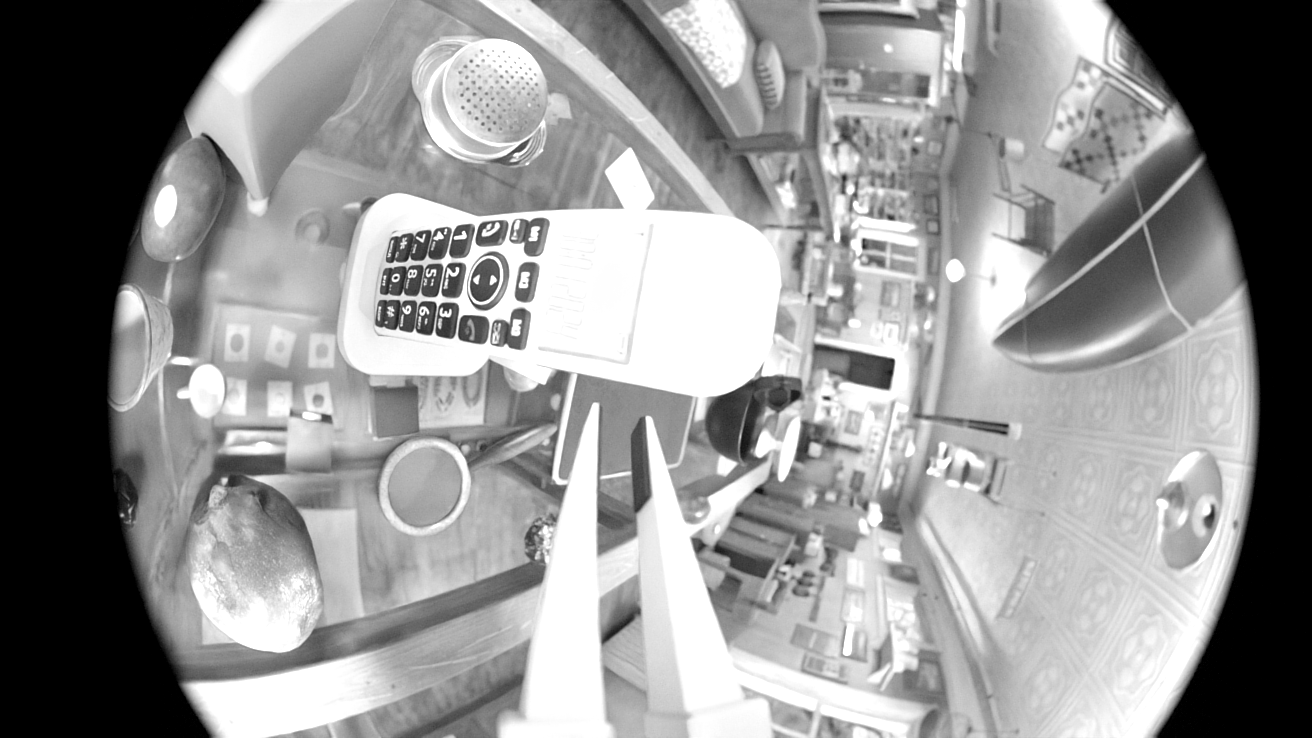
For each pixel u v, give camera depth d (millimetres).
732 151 2202
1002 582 1930
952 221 4523
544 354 106
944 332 6223
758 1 1067
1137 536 555
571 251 104
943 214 6106
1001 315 3180
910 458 6669
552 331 107
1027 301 1569
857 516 5338
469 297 110
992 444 3043
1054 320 1206
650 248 98
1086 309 870
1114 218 505
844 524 4851
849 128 5487
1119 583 577
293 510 99
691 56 1176
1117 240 516
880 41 1780
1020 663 1153
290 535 87
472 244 110
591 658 56
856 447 7148
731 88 1379
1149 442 609
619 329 103
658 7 861
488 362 737
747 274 91
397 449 171
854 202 4874
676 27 980
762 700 60
